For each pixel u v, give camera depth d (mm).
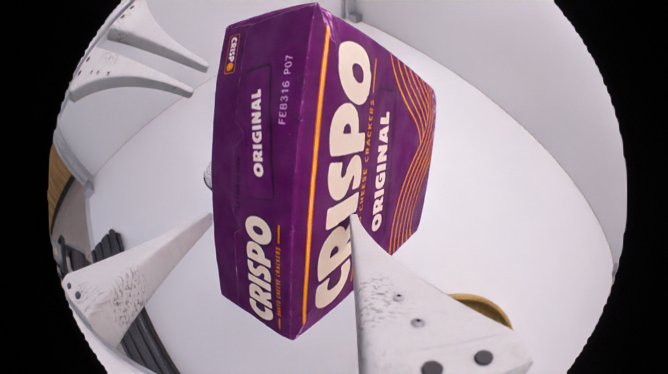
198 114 665
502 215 499
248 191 117
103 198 554
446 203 518
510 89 581
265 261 120
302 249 113
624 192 286
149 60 530
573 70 347
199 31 585
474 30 549
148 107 637
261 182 112
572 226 471
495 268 449
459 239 482
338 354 397
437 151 577
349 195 136
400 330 53
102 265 66
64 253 233
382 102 156
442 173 550
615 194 354
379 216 190
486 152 575
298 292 118
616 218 362
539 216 492
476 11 496
